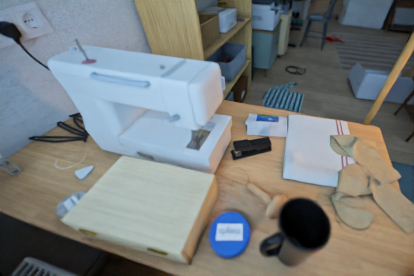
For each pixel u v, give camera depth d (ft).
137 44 3.051
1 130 1.787
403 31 13.949
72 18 2.156
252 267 1.218
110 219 1.145
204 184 1.334
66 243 2.582
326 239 0.893
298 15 14.477
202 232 1.332
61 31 2.083
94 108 1.506
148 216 1.163
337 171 1.739
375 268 1.231
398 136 5.685
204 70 1.271
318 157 1.871
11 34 1.634
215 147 1.591
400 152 5.217
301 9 14.977
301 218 1.165
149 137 1.622
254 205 1.520
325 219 0.980
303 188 1.641
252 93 7.205
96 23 2.406
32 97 1.959
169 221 1.145
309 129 2.169
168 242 1.062
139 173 1.385
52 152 1.858
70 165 1.752
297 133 2.114
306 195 1.594
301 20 14.151
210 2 4.792
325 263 1.243
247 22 4.983
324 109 6.583
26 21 1.804
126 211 1.182
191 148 1.544
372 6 13.427
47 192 1.555
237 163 1.818
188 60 1.382
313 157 1.870
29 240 2.168
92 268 3.017
